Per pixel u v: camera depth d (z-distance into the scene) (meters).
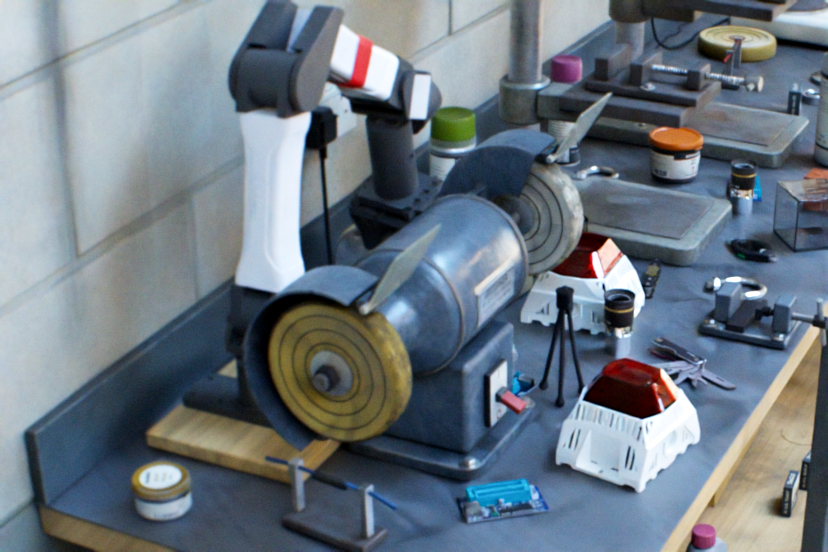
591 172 2.586
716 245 2.372
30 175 1.569
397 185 2.031
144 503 1.655
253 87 1.699
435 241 1.711
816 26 3.229
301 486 1.673
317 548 1.647
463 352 1.771
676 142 2.548
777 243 2.392
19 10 1.489
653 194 2.446
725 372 2.035
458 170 1.928
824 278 2.295
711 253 2.346
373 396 1.583
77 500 1.687
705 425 1.918
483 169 1.916
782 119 2.778
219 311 1.944
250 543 1.645
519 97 2.339
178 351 1.873
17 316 1.594
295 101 1.692
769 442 3.233
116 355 1.785
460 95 2.516
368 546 1.641
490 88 2.617
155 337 1.834
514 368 2.011
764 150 2.648
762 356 2.078
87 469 1.735
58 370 1.682
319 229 2.143
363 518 1.638
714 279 2.231
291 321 1.576
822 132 2.655
